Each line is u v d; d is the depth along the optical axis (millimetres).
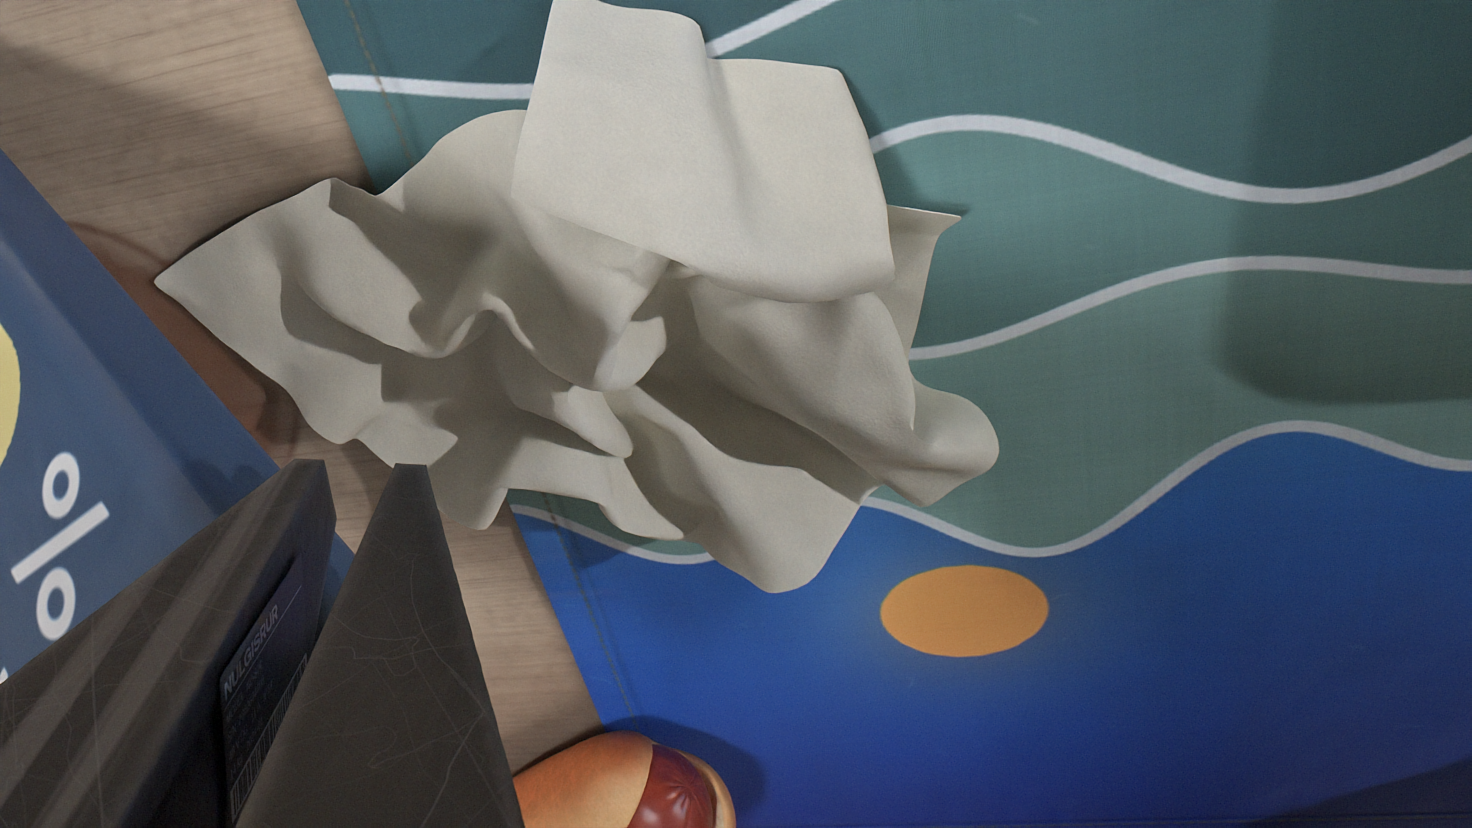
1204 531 226
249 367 241
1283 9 168
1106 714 260
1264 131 179
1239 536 225
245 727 68
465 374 227
